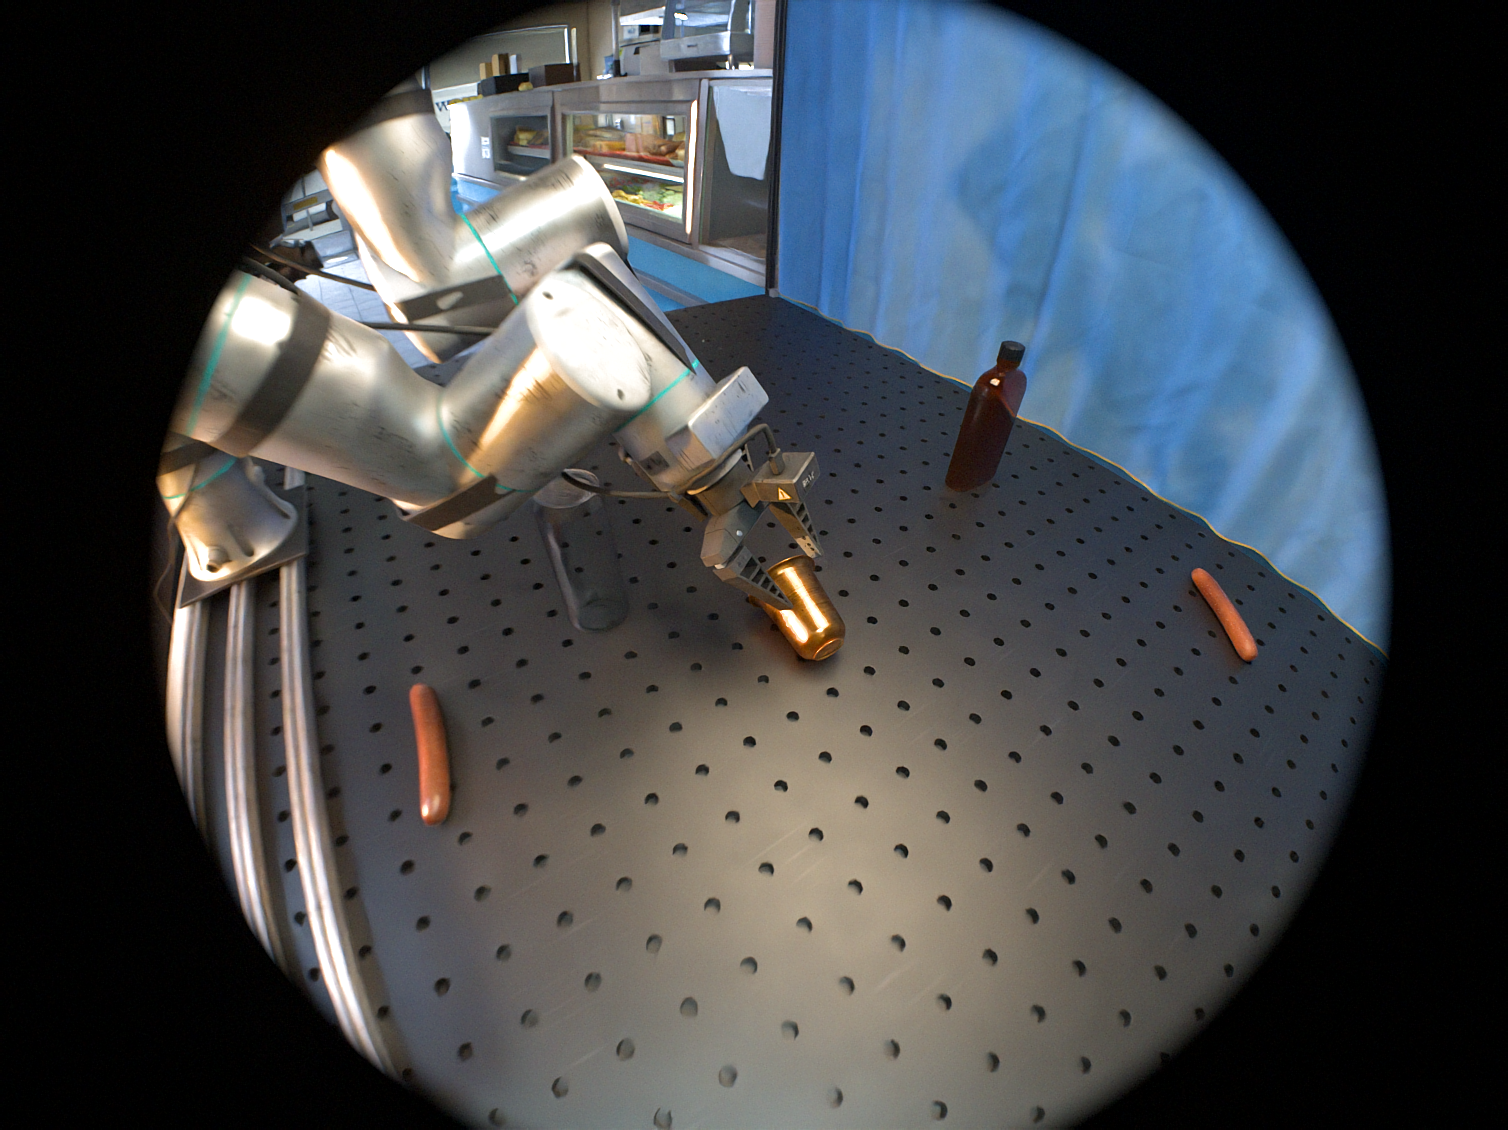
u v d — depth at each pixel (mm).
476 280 409
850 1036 338
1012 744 505
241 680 485
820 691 540
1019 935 386
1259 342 623
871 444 885
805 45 1008
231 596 591
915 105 886
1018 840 439
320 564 638
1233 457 715
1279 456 647
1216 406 700
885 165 1001
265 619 569
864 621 609
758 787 467
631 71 2156
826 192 1154
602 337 343
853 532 721
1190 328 697
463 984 345
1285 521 683
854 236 1125
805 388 1023
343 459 309
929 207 960
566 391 319
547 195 409
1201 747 503
